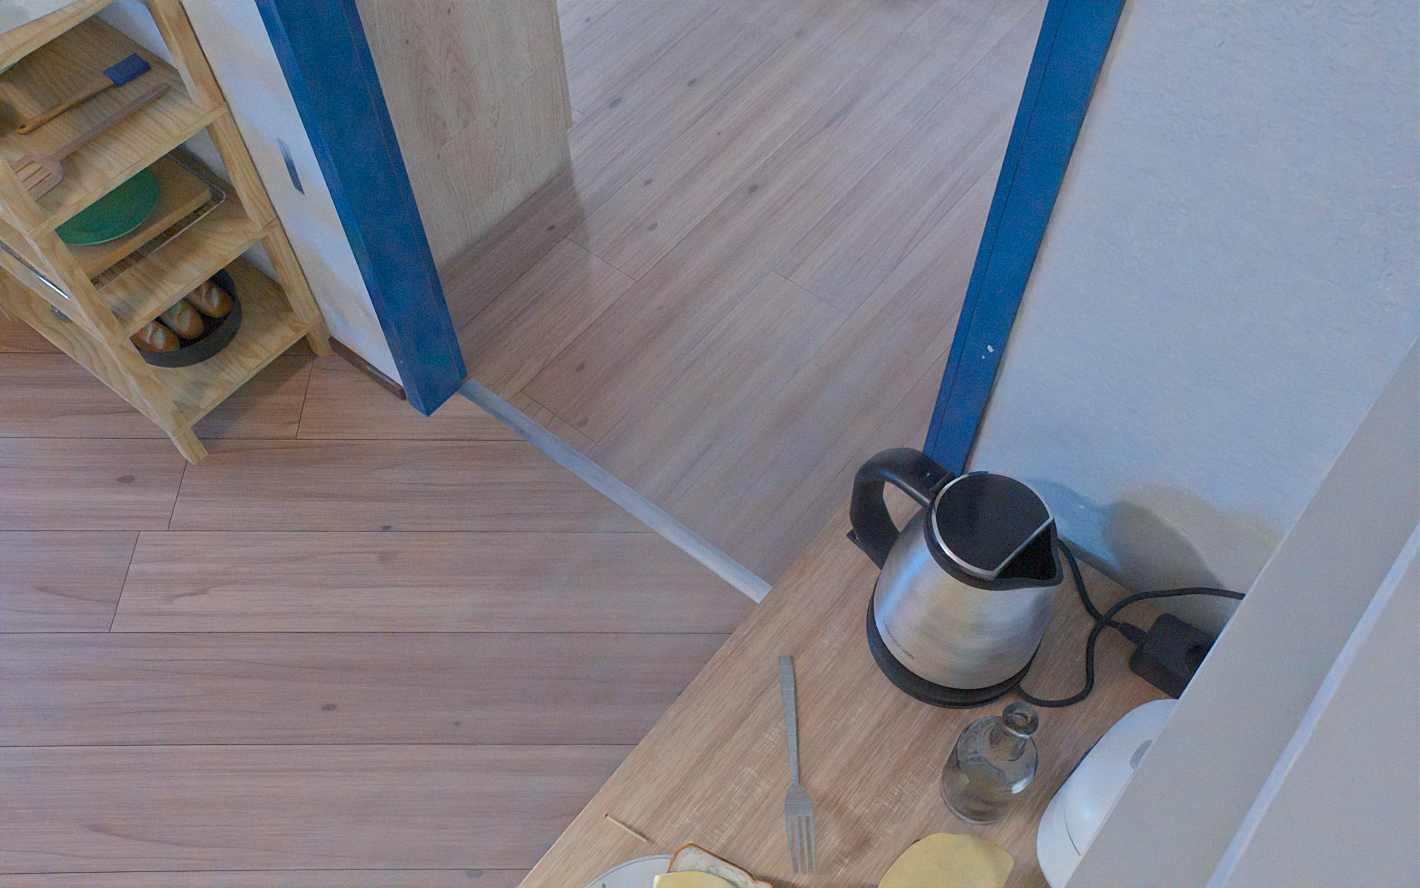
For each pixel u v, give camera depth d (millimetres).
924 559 1014
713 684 1158
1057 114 866
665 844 1081
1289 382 913
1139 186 874
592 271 2488
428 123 2223
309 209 1963
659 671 2032
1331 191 784
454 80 2217
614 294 2456
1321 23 715
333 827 1903
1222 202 840
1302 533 715
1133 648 1176
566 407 2312
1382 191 763
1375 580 699
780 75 2787
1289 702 662
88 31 1941
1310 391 906
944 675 1088
